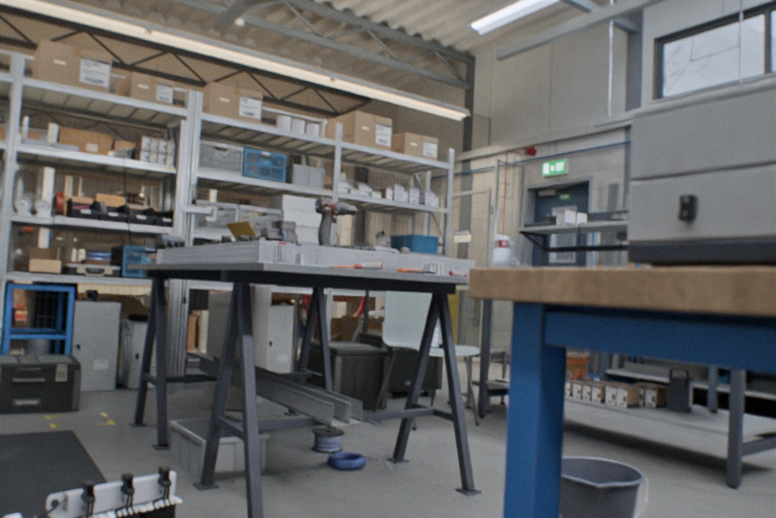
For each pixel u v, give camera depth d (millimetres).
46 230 6118
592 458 2119
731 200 574
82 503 1434
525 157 7393
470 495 2503
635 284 602
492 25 5803
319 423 2423
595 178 6545
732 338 555
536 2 5325
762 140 554
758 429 2868
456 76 8179
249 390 2125
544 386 736
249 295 2230
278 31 6692
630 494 1860
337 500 2362
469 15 7095
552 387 745
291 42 8132
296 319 5659
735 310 521
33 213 4168
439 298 2760
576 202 6917
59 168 4538
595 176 6547
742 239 565
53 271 3996
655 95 6090
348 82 6583
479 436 3566
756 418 3157
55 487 2292
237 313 2222
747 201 562
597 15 3700
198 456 2521
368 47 8346
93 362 4266
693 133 610
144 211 4614
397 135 5778
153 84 4401
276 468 2731
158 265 2920
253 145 5413
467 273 2637
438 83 8875
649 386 3363
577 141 6773
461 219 8258
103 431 3186
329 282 2435
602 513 1843
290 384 2737
